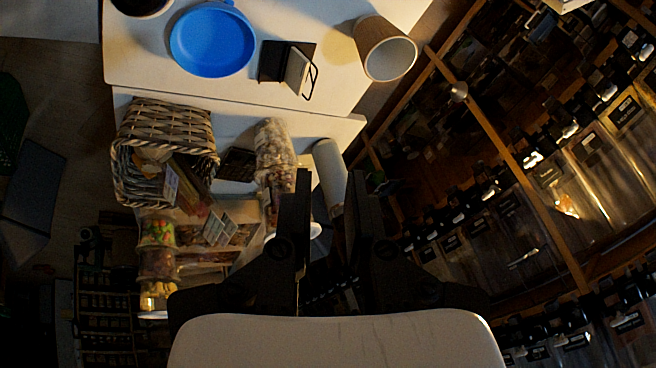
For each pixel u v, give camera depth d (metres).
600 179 1.146
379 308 0.078
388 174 2.336
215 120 0.579
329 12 0.474
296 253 0.097
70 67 0.940
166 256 0.508
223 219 0.516
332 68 0.584
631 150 1.008
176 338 0.054
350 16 0.496
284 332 0.062
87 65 0.989
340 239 2.606
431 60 1.699
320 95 0.636
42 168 1.084
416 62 1.861
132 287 2.291
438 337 0.064
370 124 2.261
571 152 0.969
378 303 0.080
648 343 0.911
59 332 2.182
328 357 0.056
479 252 1.381
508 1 1.368
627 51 0.709
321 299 2.703
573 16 0.979
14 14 0.235
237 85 0.529
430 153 1.966
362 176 0.128
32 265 2.190
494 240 1.487
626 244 0.913
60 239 1.976
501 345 1.049
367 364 0.055
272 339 0.059
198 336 0.055
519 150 1.080
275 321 0.064
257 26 0.446
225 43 0.440
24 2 0.237
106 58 0.359
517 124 1.611
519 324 0.945
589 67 0.831
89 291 2.452
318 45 0.525
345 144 0.833
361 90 0.669
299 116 0.668
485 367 0.055
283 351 0.056
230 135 0.633
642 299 0.579
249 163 0.726
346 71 0.604
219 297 0.079
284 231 0.105
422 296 0.087
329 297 2.563
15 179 0.854
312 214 1.980
